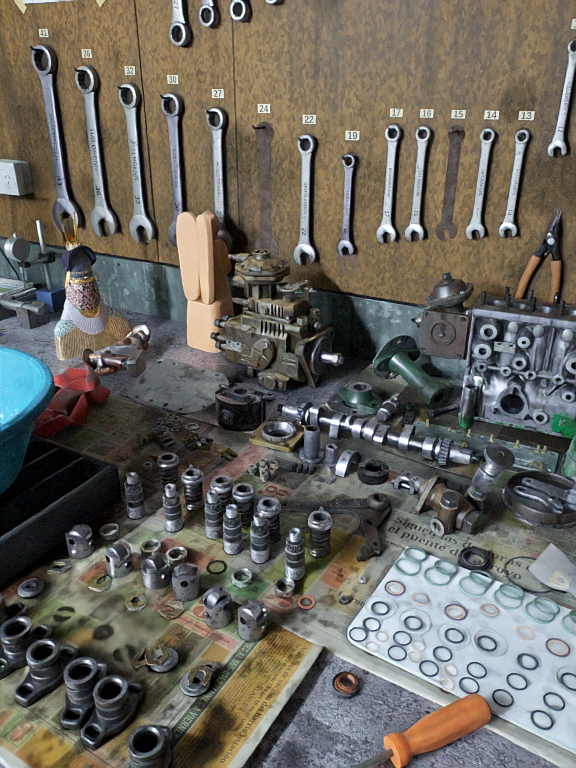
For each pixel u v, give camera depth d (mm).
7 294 1692
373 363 1240
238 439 1069
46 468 921
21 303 1560
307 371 1215
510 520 873
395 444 1018
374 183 1203
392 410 1128
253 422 1090
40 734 587
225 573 778
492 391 1076
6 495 870
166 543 828
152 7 1289
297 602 735
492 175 1097
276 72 1214
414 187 1156
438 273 1209
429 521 871
